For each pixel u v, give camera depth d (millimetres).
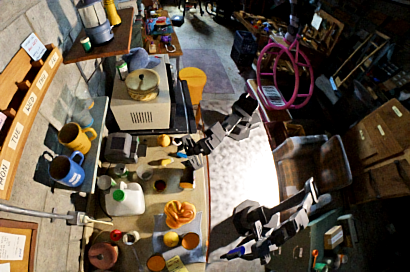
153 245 653
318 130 1324
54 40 522
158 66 963
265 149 804
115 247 648
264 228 574
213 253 608
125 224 735
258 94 1692
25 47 372
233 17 3295
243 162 810
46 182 488
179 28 3228
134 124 1007
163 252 625
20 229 323
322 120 1351
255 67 2202
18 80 366
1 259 230
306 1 1661
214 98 2055
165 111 864
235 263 1018
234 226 649
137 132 1064
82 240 653
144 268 600
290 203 415
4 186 271
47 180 494
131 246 671
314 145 849
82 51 587
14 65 346
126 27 628
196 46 2746
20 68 369
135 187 707
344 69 1220
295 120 1554
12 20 318
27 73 397
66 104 626
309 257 348
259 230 317
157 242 657
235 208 697
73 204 641
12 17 315
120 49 533
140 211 623
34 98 379
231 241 612
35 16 400
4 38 303
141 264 614
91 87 876
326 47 955
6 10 282
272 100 1533
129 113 910
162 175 828
